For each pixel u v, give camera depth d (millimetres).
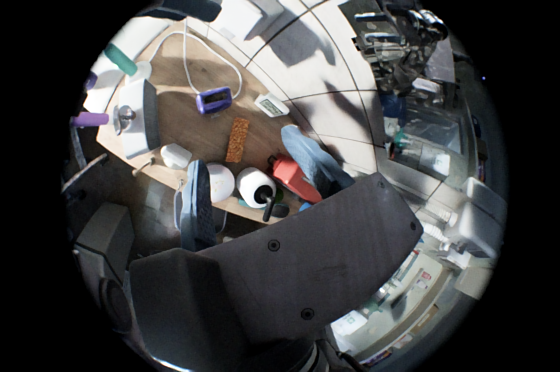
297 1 51
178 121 216
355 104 202
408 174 250
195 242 53
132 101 81
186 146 251
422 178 211
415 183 250
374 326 666
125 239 438
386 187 51
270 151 400
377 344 436
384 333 518
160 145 199
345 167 529
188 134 244
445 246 156
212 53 181
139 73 79
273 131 379
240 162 356
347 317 877
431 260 651
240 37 111
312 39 113
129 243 492
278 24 101
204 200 79
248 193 290
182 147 246
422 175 204
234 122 290
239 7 51
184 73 170
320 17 69
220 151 311
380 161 308
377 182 53
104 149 284
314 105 286
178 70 156
